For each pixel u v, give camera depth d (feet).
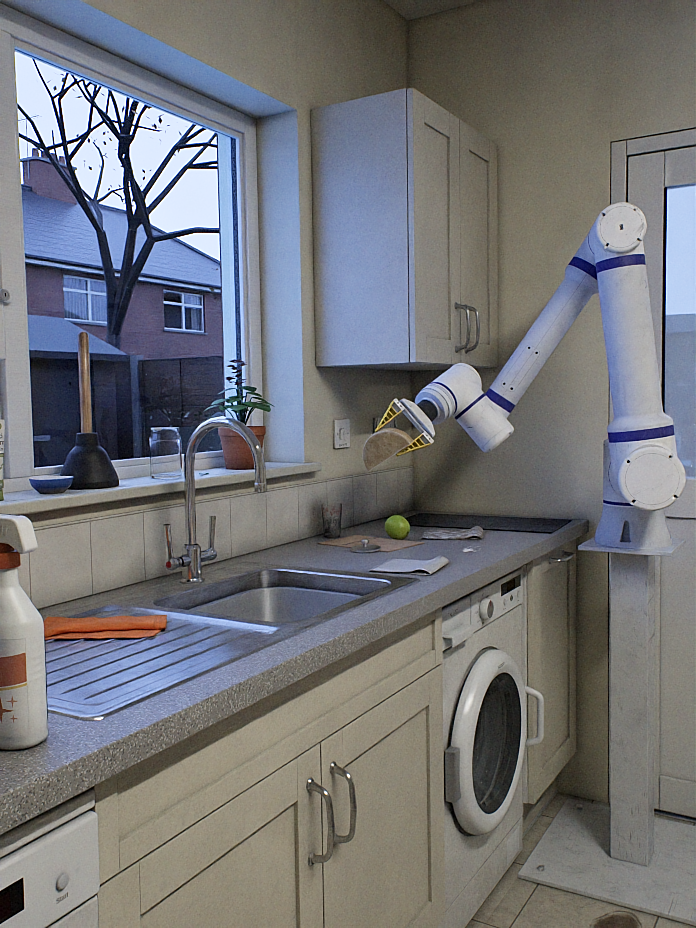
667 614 8.746
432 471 9.916
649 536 7.539
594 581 9.057
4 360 5.793
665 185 8.450
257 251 8.151
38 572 5.461
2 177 5.742
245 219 8.024
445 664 6.511
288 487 7.824
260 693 4.114
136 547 6.194
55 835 3.180
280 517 7.726
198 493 6.796
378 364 8.008
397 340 7.741
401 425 9.775
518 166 9.166
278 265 8.078
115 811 3.495
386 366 8.524
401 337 7.719
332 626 4.934
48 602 5.534
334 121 7.915
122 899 3.541
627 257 6.917
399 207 7.642
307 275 8.060
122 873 3.538
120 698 3.772
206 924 4.046
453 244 8.318
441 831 6.266
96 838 3.341
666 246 8.510
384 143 7.674
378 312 7.819
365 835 5.345
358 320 7.930
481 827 6.810
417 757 5.958
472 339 8.842
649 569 7.697
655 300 8.566
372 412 9.188
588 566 9.078
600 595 9.036
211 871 4.068
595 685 9.129
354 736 5.150
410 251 7.623
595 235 6.929
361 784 5.288
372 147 7.737
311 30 8.034
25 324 5.958
